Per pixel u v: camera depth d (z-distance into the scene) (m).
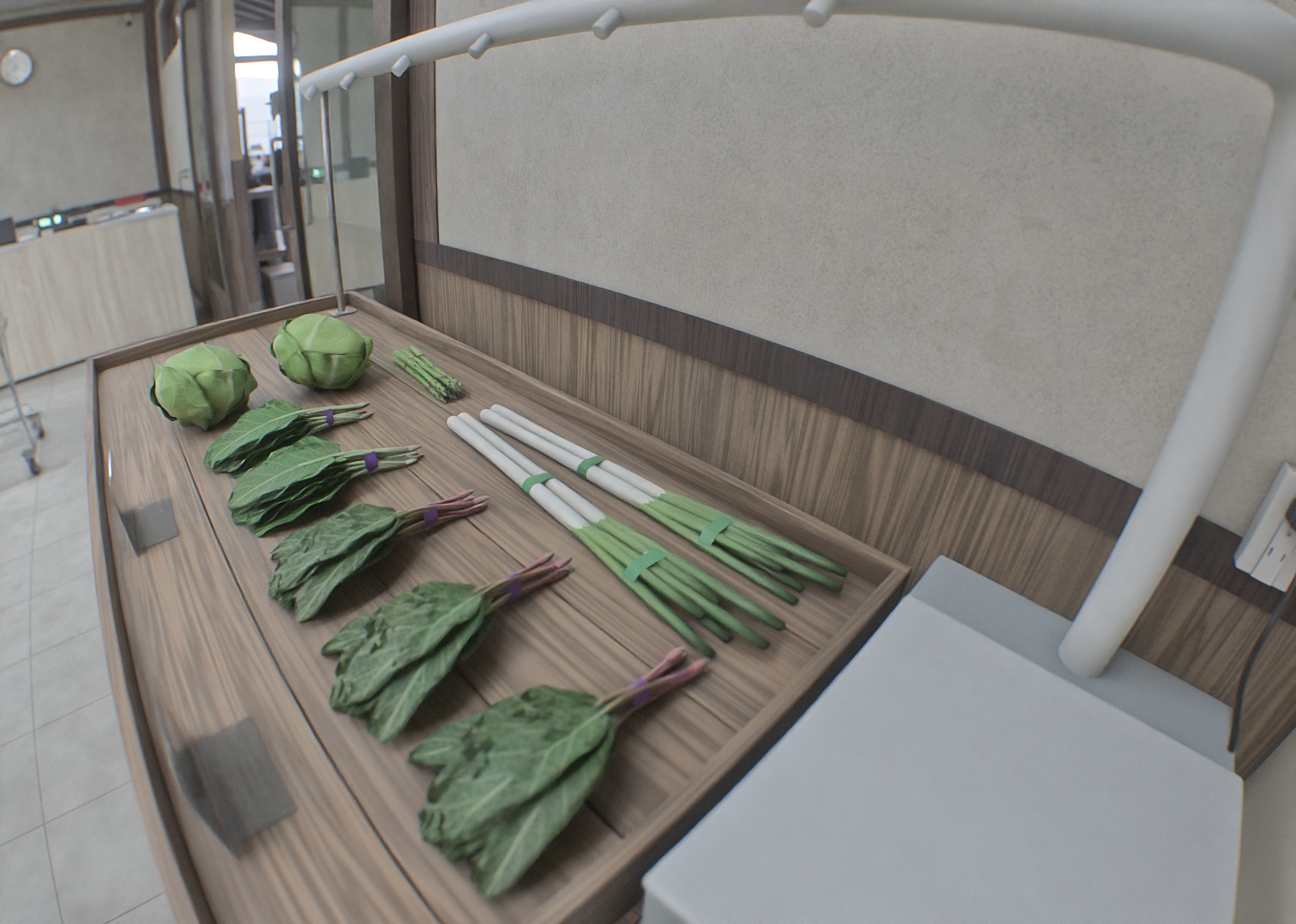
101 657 1.219
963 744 0.346
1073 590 0.514
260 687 0.428
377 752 0.395
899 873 0.273
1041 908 0.246
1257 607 0.381
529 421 0.830
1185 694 0.386
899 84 0.471
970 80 0.427
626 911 0.367
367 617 0.482
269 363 1.024
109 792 0.927
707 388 0.772
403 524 0.600
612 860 0.319
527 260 0.944
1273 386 0.335
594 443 0.821
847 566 0.618
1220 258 0.338
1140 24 0.224
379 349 1.100
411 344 1.129
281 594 0.503
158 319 3.261
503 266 0.986
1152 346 0.401
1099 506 0.469
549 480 0.700
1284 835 0.297
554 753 0.369
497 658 0.487
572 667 0.486
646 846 0.328
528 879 0.329
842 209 0.561
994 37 0.396
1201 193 0.332
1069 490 0.487
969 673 0.399
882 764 0.335
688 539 0.640
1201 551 0.408
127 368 0.995
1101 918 0.235
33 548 1.517
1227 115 0.294
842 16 0.478
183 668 0.429
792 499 0.735
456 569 0.579
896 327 0.567
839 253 0.582
